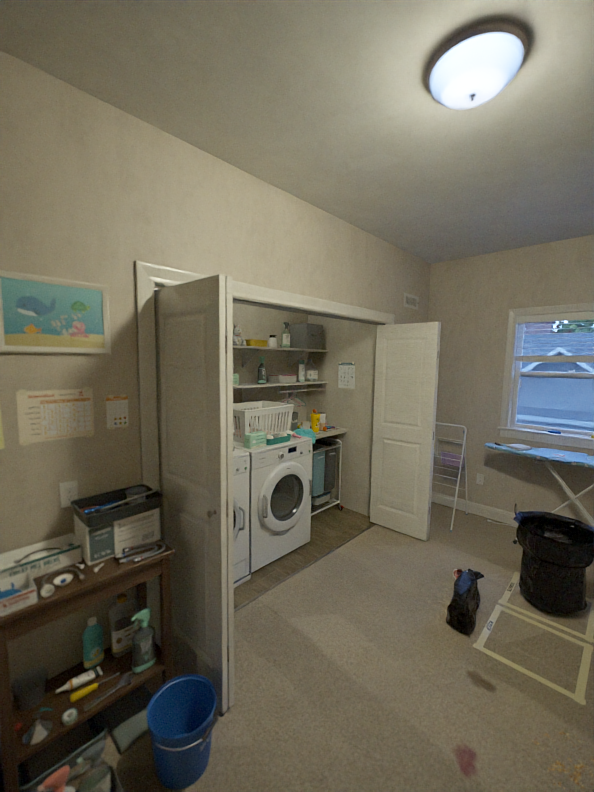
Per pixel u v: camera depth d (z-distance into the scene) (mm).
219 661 1629
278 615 2300
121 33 1226
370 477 3747
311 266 2606
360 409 3779
